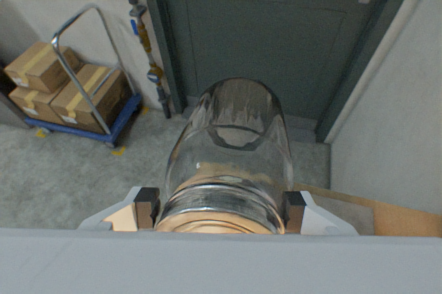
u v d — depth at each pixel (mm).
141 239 92
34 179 1611
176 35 1467
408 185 787
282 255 87
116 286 74
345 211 537
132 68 1670
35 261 81
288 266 83
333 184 1537
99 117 1463
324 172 1657
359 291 76
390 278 80
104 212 118
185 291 73
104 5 1333
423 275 82
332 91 1512
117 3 1304
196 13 1324
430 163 708
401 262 86
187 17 1356
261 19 1262
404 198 793
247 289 75
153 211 137
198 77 1695
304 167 1677
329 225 118
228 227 121
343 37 1233
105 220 114
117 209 121
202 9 1298
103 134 1613
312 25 1223
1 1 1488
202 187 129
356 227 518
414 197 746
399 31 1073
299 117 1762
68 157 1707
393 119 970
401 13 1017
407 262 87
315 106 1643
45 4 1425
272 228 121
